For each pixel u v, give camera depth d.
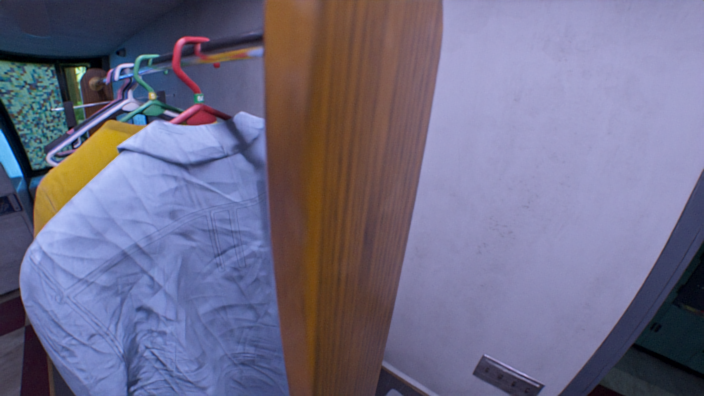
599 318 0.549
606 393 1.771
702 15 0.290
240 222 0.373
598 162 0.470
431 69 0.181
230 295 0.417
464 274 0.741
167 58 0.301
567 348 0.617
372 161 0.159
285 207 0.138
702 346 1.738
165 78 1.571
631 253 0.473
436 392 0.965
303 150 0.118
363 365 0.284
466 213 0.683
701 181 0.347
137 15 1.295
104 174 0.229
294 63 0.104
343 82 0.117
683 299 1.772
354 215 0.164
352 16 0.105
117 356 0.248
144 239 0.262
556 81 0.469
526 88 0.508
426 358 0.937
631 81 0.382
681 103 0.340
